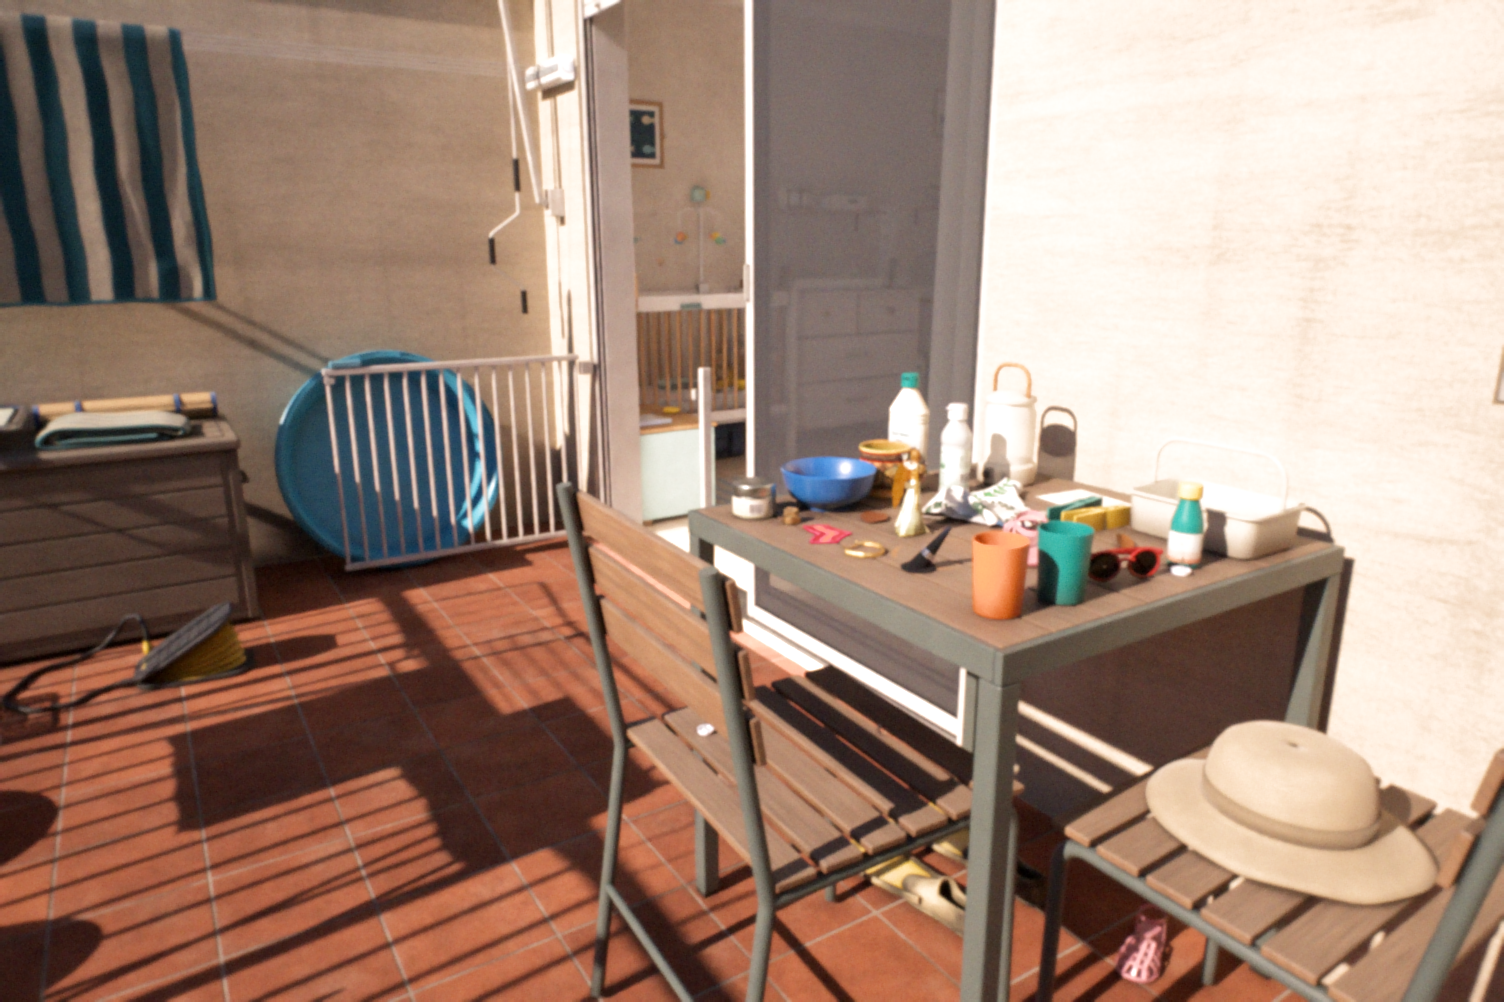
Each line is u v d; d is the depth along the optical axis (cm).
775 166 264.8
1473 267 125.1
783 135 259.8
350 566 341.0
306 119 339.9
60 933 168.3
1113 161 167.6
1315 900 155.0
